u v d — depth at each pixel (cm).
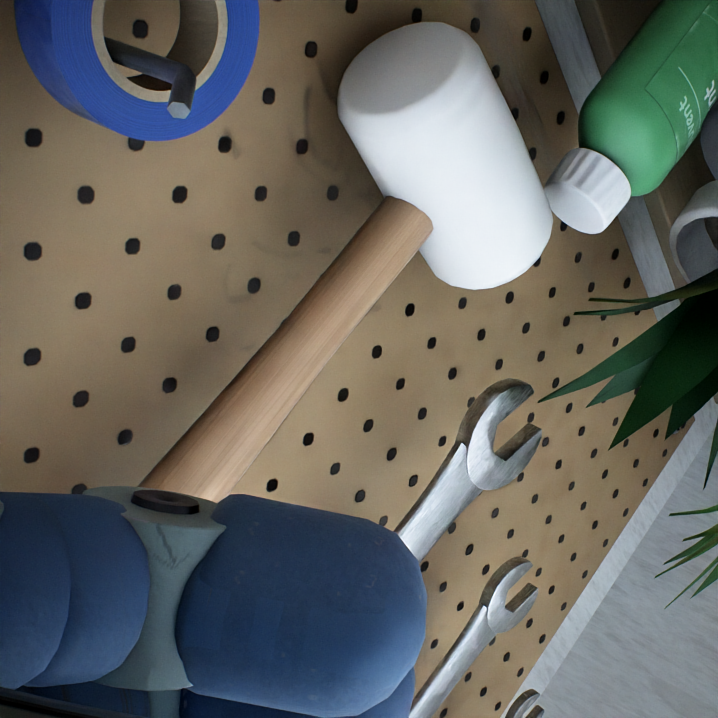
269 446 45.2
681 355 52.2
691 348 52.4
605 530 70.3
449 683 52.8
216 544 6.9
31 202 34.0
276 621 6.8
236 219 40.1
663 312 71.2
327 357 39.5
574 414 62.6
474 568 60.0
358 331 46.9
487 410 46.5
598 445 65.9
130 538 6.6
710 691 72.0
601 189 45.5
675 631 75.1
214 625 6.8
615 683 74.5
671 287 70.9
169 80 27.7
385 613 7.0
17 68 32.3
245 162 39.6
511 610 54.7
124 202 36.4
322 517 7.3
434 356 51.4
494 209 41.1
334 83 41.5
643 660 74.8
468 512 57.8
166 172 37.2
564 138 53.4
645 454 71.0
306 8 39.4
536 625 67.5
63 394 37.1
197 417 41.8
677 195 64.4
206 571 6.8
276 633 6.8
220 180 39.0
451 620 60.0
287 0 38.6
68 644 6.3
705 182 66.4
